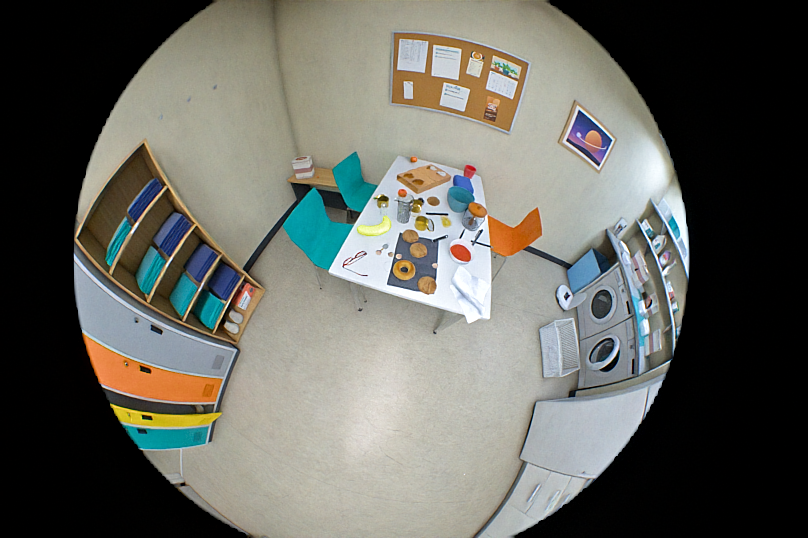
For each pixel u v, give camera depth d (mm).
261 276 1613
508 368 1146
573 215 1177
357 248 917
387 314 1455
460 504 393
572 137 668
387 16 463
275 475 559
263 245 1775
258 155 1296
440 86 895
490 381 1105
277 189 1729
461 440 841
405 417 995
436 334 1359
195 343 703
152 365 318
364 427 947
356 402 1059
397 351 1287
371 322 1415
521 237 1207
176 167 584
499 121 939
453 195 1105
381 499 526
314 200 1137
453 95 921
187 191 751
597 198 864
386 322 1417
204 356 769
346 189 1474
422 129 1261
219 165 947
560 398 847
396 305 1499
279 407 970
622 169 451
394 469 727
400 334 1363
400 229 993
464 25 394
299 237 1057
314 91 1139
